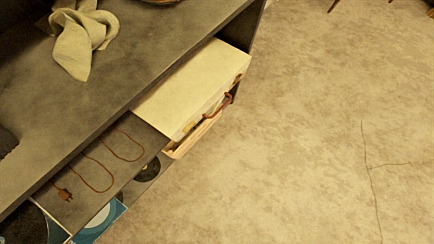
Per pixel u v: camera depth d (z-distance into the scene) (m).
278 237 0.893
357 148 1.035
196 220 0.920
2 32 0.341
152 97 0.538
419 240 0.881
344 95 1.146
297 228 0.905
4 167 0.260
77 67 0.303
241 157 1.024
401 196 0.950
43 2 0.358
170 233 0.901
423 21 1.345
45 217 0.544
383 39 1.289
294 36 1.301
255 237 0.894
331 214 0.925
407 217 0.917
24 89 0.302
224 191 0.966
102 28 0.297
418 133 1.062
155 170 0.927
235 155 1.027
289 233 0.898
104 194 0.571
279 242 0.886
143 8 0.360
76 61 0.294
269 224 0.912
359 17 1.357
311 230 0.902
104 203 0.562
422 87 1.161
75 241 0.823
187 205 0.944
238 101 1.135
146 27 0.344
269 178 0.986
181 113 0.521
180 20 0.349
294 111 1.112
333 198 0.950
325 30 1.318
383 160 1.012
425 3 1.410
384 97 1.140
